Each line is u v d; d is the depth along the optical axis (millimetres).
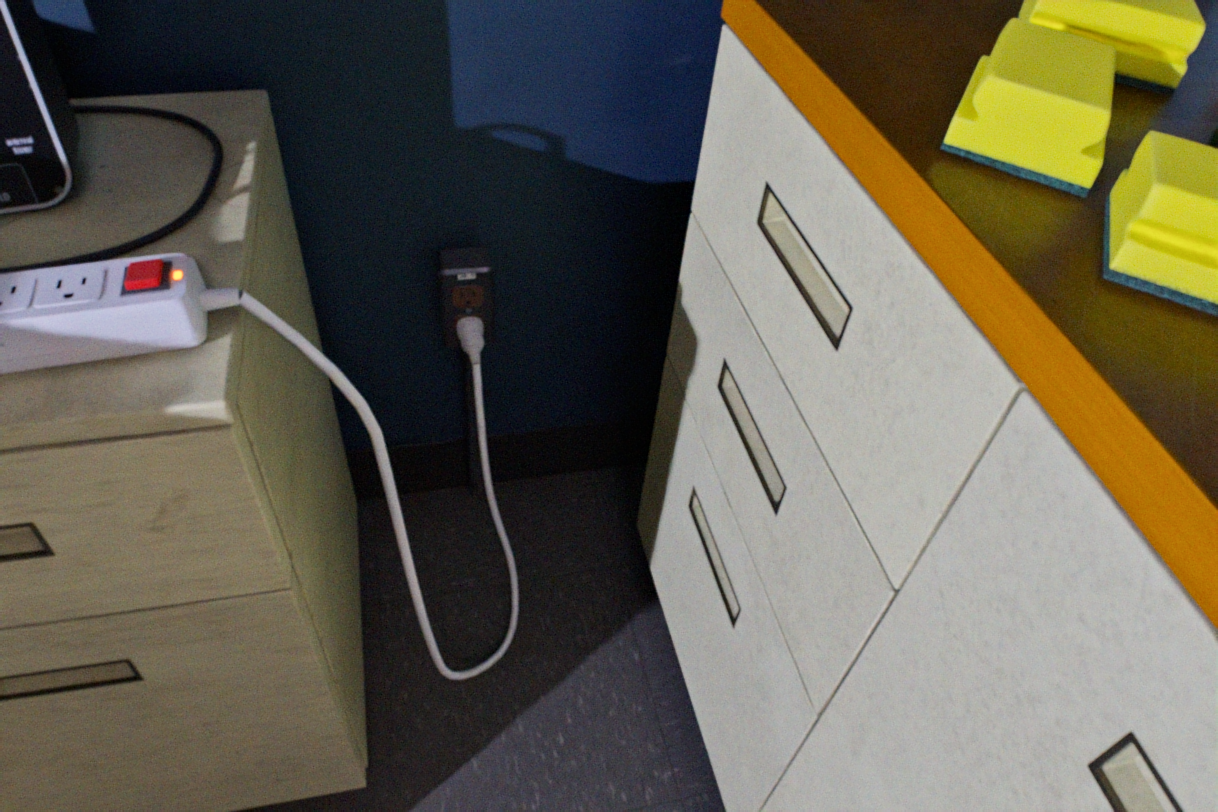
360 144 775
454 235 871
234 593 554
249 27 677
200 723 668
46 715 609
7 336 420
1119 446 285
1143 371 293
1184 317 319
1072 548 315
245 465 471
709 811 882
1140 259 322
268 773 763
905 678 446
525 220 878
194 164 595
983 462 363
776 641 620
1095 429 295
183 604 552
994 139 384
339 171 789
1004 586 357
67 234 525
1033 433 330
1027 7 512
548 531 1123
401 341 957
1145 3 472
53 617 528
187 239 531
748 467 637
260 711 676
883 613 465
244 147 617
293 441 636
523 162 829
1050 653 333
